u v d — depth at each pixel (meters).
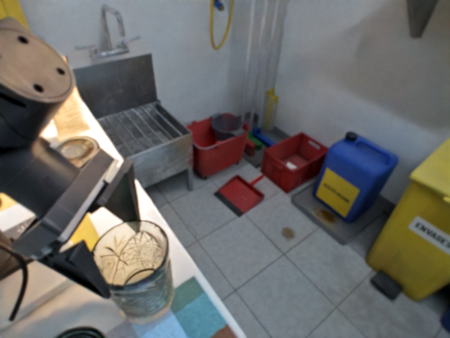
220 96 2.059
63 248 0.396
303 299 1.257
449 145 1.141
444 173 1.005
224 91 2.055
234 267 1.370
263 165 1.842
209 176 1.865
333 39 1.534
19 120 0.179
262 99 1.937
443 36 1.134
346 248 1.465
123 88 1.557
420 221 1.057
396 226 1.155
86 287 0.274
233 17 1.745
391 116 1.431
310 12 1.587
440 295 1.281
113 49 1.359
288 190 1.731
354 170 1.366
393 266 1.258
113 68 1.461
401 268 1.226
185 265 0.402
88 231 0.440
